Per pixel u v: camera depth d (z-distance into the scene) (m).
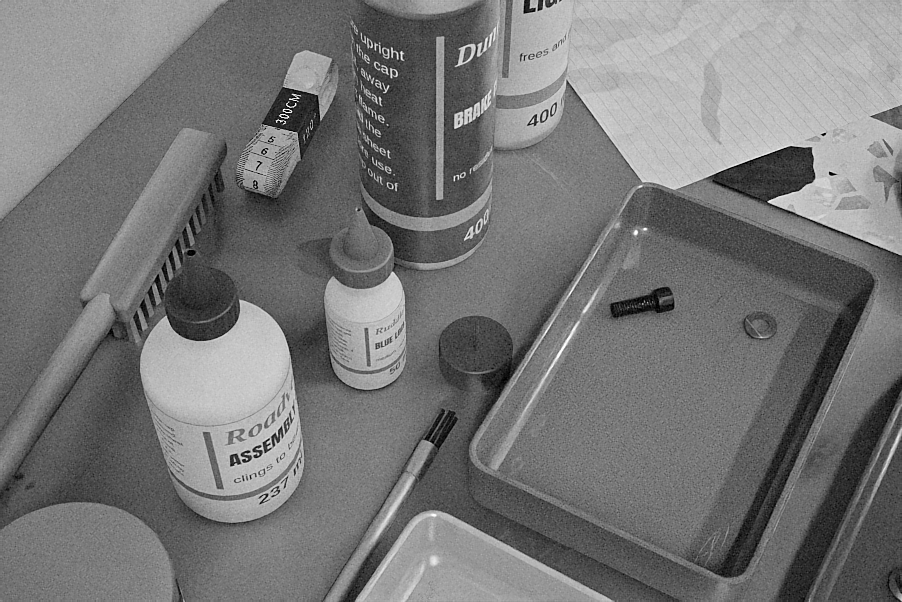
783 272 0.673
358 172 0.726
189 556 0.586
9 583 0.493
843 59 0.782
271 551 0.588
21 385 0.640
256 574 0.581
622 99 0.761
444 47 0.566
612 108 0.757
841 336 0.658
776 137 0.742
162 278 0.667
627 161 0.733
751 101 0.760
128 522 0.509
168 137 0.741
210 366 0.523
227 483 0.565
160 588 0.493
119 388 0.639
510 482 0.570
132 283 0.635
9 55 0.674
